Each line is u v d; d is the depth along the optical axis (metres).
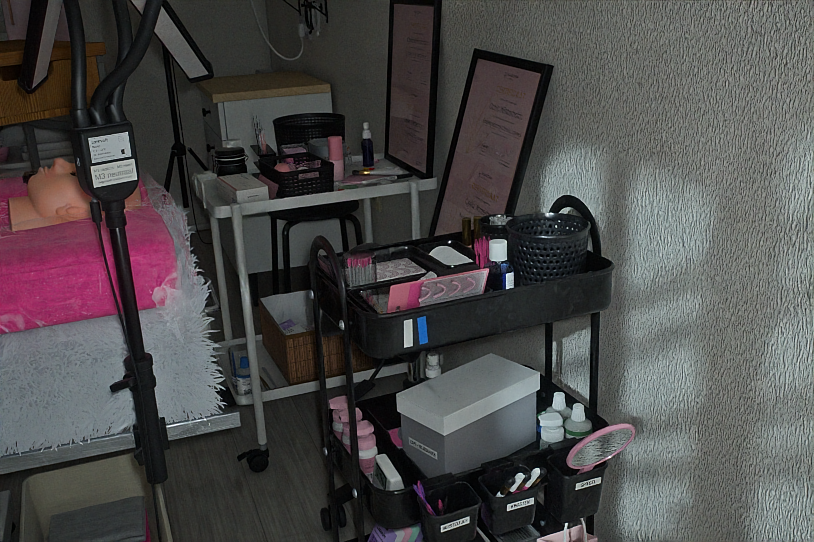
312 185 2.060
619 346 1.516
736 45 1.128
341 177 2.230
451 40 2.018
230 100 2.968
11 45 2.611
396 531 1.582
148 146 4.065
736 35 1.125
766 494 1.206
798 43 1.028
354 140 2.943
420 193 2.386
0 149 3.671
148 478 1.242
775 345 1.143
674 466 1.411
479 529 1.674
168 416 1.380
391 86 2.376
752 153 1.130
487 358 1.567
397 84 2.331
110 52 3.892
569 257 1.347
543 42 1.608
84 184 1.085
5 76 2.837
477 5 1.855
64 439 1.288
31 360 1.288
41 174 1.514
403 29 2.262
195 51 1.563
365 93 2.737
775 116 1.081
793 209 1.076
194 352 1.356
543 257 1.343
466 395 1.437
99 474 1.977
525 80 1.660
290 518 1.991
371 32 2.584
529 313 1.305
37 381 1.285
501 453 1.492
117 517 1.888
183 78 4.027
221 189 2.109
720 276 1.228
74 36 1.051
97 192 1.086
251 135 3.030
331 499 1.511
